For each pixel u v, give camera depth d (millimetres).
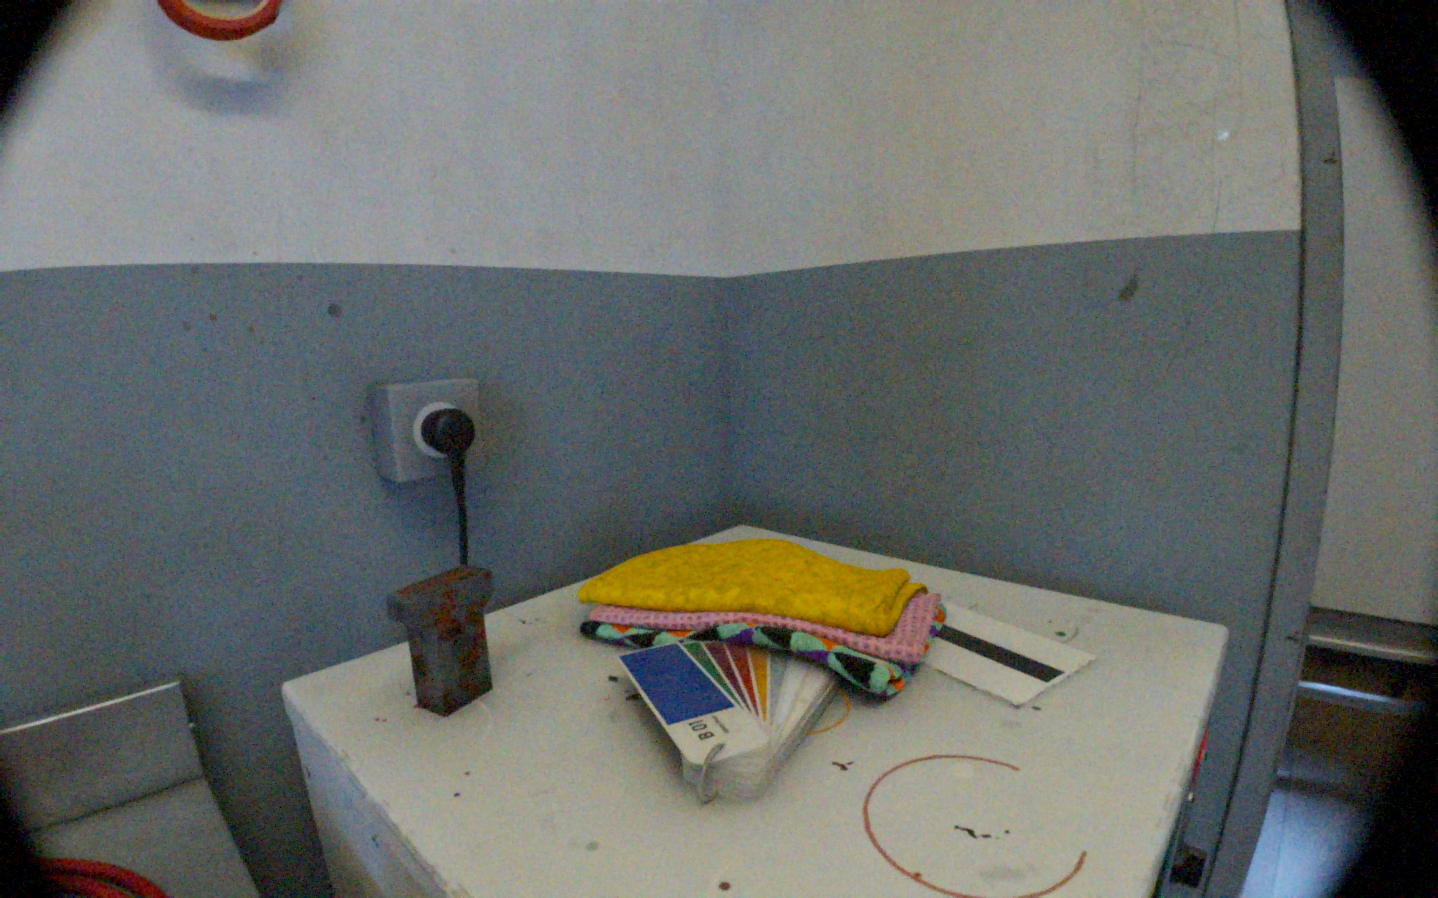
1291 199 485
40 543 422
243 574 529
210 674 514
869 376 790
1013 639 510
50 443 423
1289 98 469
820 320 825
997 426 694
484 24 630
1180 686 426
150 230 457
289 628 559
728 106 869
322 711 446
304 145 529
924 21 673
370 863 401
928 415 746
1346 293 742
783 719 395
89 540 447
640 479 838
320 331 557
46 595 426
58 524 431
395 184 589
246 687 536
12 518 407
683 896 287
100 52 410
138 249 453
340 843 456
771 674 446
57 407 425
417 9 581
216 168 484
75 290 426
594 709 446
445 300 636
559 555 760
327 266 555
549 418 733
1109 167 580
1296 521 512
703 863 306
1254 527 542
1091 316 614
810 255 820
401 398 565
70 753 417
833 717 425
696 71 840
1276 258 501
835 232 791
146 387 467
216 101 477
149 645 480
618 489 814
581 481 772
